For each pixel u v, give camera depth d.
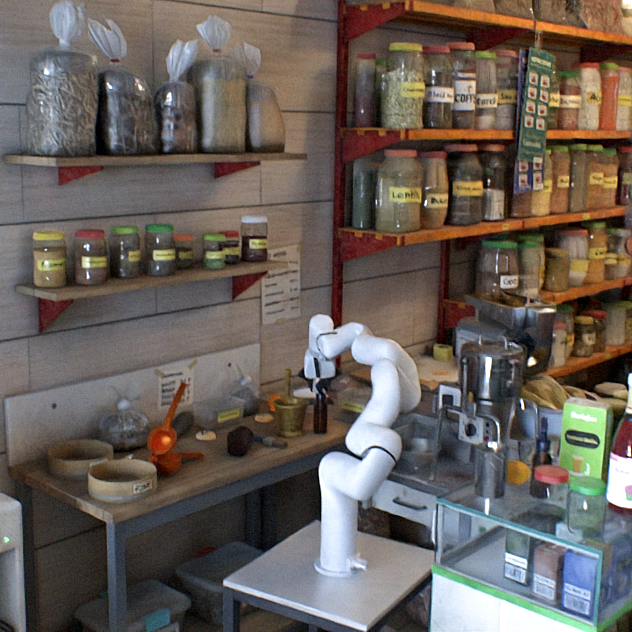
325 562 2.558
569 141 4.973
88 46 2.792
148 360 3.120
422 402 3.484
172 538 3.308
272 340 3.538
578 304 5.167
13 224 2.696
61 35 2.723
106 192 2.909
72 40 2.751
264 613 3.139
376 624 2.345
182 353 3.224
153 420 3.145
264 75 3.322
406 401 2.665
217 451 2.935
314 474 3.825
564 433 2.200
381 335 4.022
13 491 2.816
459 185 3.790
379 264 3.945
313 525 2.854
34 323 2.789
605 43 4.847
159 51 2.981
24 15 2.631
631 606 2.026
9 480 2.800
